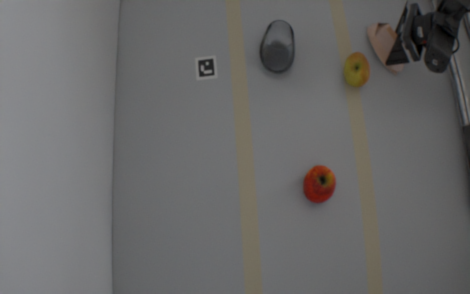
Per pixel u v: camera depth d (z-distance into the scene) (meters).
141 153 0.933
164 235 0.860
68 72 0.673
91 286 0.688
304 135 0.922
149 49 1.032
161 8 1.076
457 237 0.789
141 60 1.022
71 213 0.635
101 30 0.896
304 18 1.037
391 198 0.848
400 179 0.862
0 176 0.417
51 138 0.581
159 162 0.922
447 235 0.796
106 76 0.920
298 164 0.898
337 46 1.001
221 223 0.862
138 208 0.886
